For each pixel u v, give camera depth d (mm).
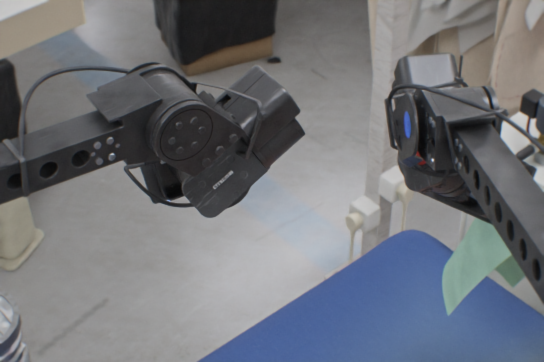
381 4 2162
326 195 2969
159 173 968
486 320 1391
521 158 1457
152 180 986
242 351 1350
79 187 3007
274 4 3367
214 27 3331
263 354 1349
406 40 2223
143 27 3672
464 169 826
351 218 2483
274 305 2646
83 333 2578
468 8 2380
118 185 3012
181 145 836
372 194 2494
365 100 3320
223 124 849
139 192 2987
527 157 1466
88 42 3602
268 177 3033
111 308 2642
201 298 2667
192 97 828
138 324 2600
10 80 2907
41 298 2670
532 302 1608
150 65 866
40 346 2545
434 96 867
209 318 2614
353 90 3362
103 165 823
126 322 2606
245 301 2658
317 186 3000
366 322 1395
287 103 882
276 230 2860
